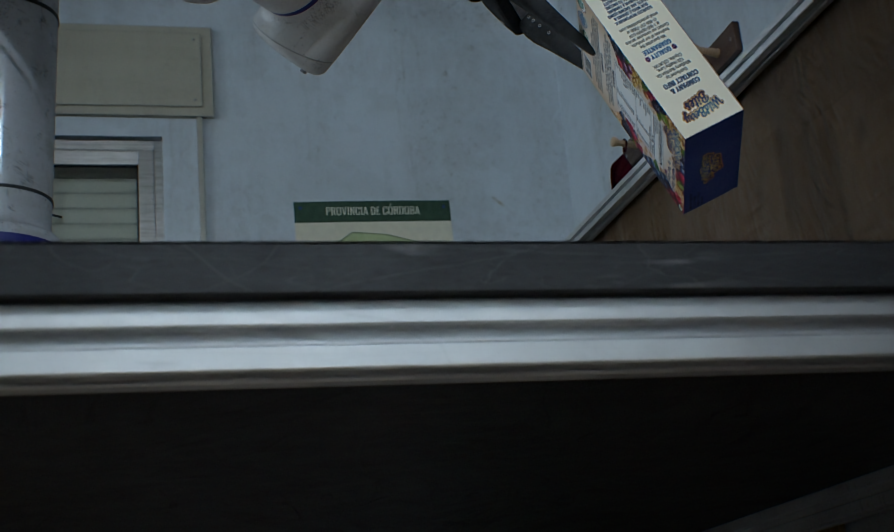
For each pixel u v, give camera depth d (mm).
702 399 1174
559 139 4103
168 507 1474
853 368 909
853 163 1824
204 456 1223
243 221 3795
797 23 1913
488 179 4007
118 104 3795
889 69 1743
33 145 1713
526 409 1150
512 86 4124
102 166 3800
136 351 767
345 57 4028
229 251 788
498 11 1455
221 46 3948
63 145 3779
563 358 828
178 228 3746
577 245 843
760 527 1978
